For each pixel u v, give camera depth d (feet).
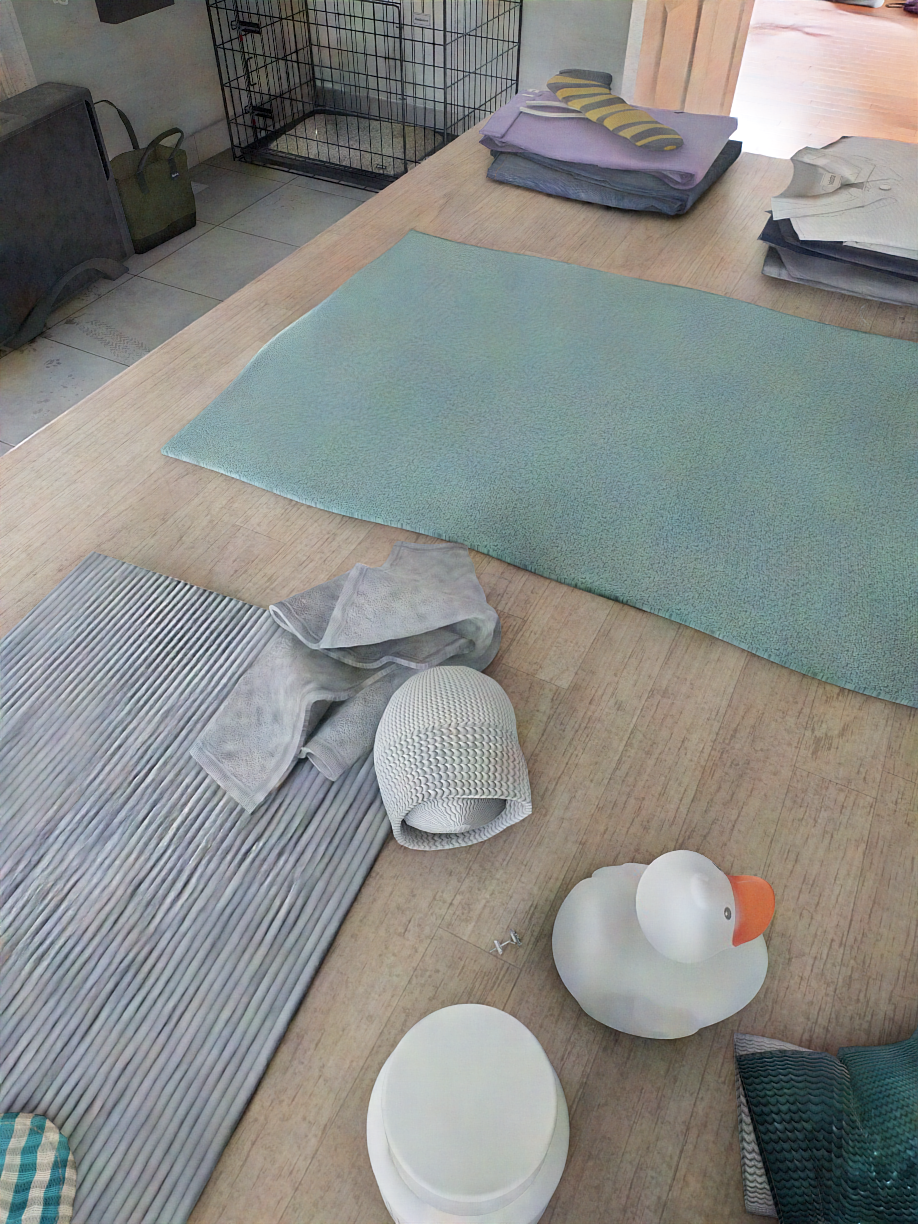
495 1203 0.858
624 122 2.958
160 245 9.242
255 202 10.015
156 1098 1.124
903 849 1.389
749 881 1.107
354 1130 1.114
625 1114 1.130
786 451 2.073
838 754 1.509
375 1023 1.202
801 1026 1.206
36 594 1.745
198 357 2.346
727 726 1.547
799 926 1.302
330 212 9.845
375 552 1.839
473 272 2.667
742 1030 1.201
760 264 2.752
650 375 2.283
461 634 1.620
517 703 1.576
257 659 1.550
